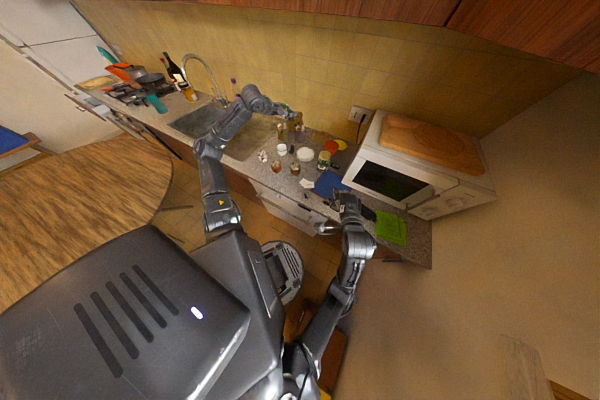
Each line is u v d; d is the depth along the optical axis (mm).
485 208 431
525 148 398
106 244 122
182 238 1375
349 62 583
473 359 309
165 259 126
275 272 936
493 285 335
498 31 178
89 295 96
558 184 307
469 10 209
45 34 1117
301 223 1090
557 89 385
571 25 127
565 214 280
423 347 415
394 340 516
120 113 1168
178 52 1018
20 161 1619
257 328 234
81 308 90
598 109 297
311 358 278
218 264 286
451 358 344
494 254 360
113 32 1209
